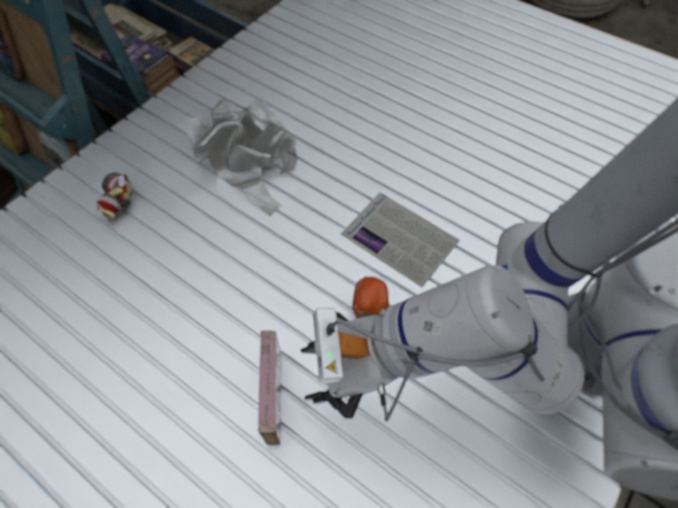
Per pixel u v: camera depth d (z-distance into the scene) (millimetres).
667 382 539
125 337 959
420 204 1118
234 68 1359
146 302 985
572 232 572
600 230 542
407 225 1083
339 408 710
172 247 1067
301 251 1062
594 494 805
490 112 1268
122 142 1211
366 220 1089
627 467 602
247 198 1122
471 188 1138
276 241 1061
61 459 832
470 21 1469
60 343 940
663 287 664
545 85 1322
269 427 760
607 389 649
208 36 2086
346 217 1094
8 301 986
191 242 1059
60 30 1060
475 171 1164
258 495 804
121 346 937
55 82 1180
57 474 820
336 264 1031
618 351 679
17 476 818
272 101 1288
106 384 899
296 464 829
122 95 1823
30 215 1096
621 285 717
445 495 804
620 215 515
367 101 1289
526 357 549
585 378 885
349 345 637
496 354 554
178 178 1152
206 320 965
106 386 897
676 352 534
